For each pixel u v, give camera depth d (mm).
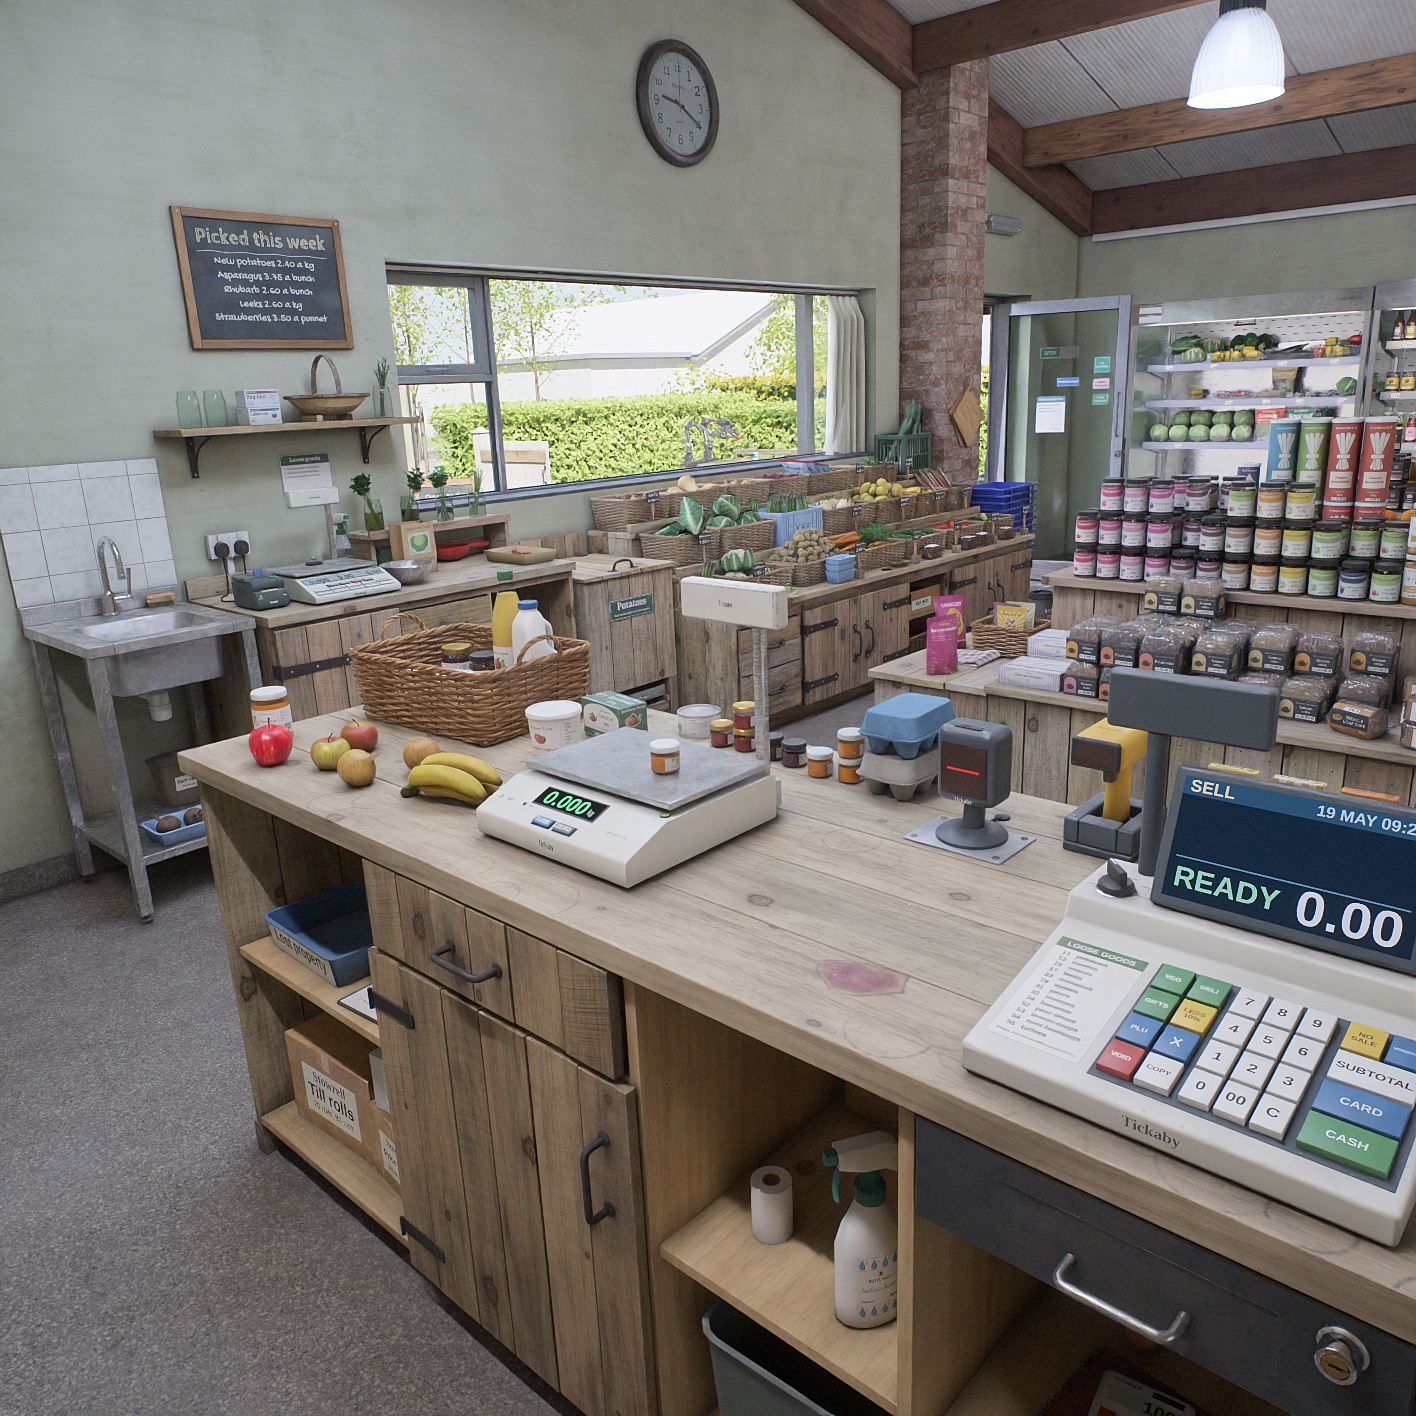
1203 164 7692
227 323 3923
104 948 3346
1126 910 1158
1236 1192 898
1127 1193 932
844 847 1593
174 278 3783
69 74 3464
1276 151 7361
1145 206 8162
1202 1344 920
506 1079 1584
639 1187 1444
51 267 3509
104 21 3512
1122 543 3473
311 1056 2260
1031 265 8115
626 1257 1479
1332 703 2995
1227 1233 878
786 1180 1480
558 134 4857
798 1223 1512
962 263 6807
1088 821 1522
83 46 3480
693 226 5543
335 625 3742
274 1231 2175
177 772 3838
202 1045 2818
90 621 3636
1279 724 2929
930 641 3588
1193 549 3402
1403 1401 817
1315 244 7556
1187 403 7762
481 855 1615
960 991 1208
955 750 1558
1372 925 1024
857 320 6811
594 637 4647
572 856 1534
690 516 5020
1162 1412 1227
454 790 1799
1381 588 3013
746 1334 1579
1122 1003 1068
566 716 1923
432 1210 1849
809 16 5934
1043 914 1372
